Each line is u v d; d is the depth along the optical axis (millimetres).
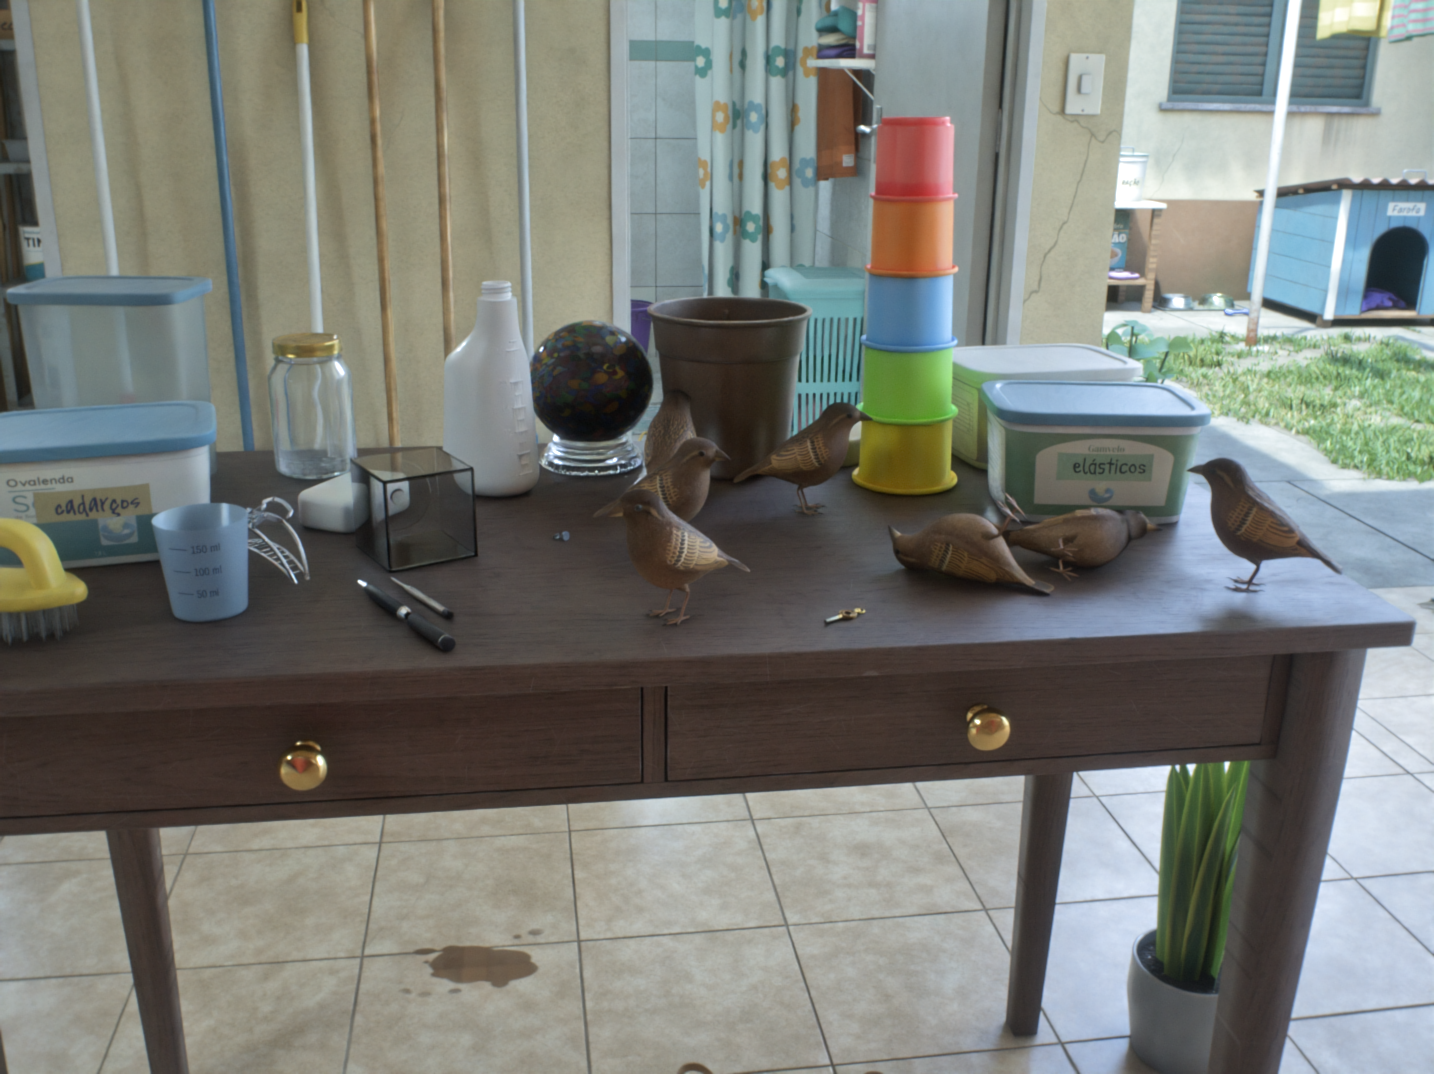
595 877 2075
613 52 2648
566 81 2656
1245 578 1100
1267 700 1068
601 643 958
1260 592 1071
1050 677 1029
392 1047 1704
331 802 978
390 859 2112
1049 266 2920
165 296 1210
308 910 1979
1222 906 1639
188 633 963
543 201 2723
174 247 2647
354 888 2035
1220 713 1063
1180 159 7296
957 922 1977
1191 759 1075
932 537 1075
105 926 1931
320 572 1084
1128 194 6984
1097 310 2968
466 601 1029
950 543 1064
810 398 3990
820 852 2151
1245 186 7398
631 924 1961
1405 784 2377
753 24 4575
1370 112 7330
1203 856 1584
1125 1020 1772
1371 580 3354
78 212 2600
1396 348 6202
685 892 2040
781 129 4678
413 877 2066
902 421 1279
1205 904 1612
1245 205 7420
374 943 1907
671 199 5622
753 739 1009
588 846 2157
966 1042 1729
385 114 2626
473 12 2591
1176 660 1041
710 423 1323
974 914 1997
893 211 1236
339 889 2032
